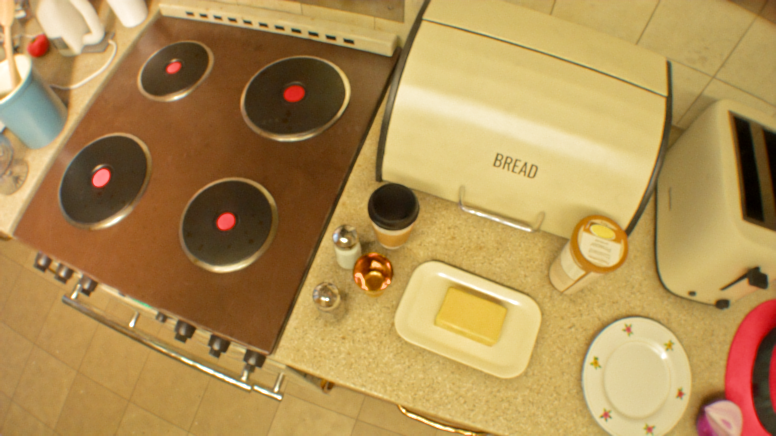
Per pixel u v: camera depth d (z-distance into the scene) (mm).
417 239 682
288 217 707
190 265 678
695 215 552
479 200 670
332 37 837
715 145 533
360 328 630
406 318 627
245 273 672
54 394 1435
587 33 610
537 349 611
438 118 613
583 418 569
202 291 661
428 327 622
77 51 865
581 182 591
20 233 707
